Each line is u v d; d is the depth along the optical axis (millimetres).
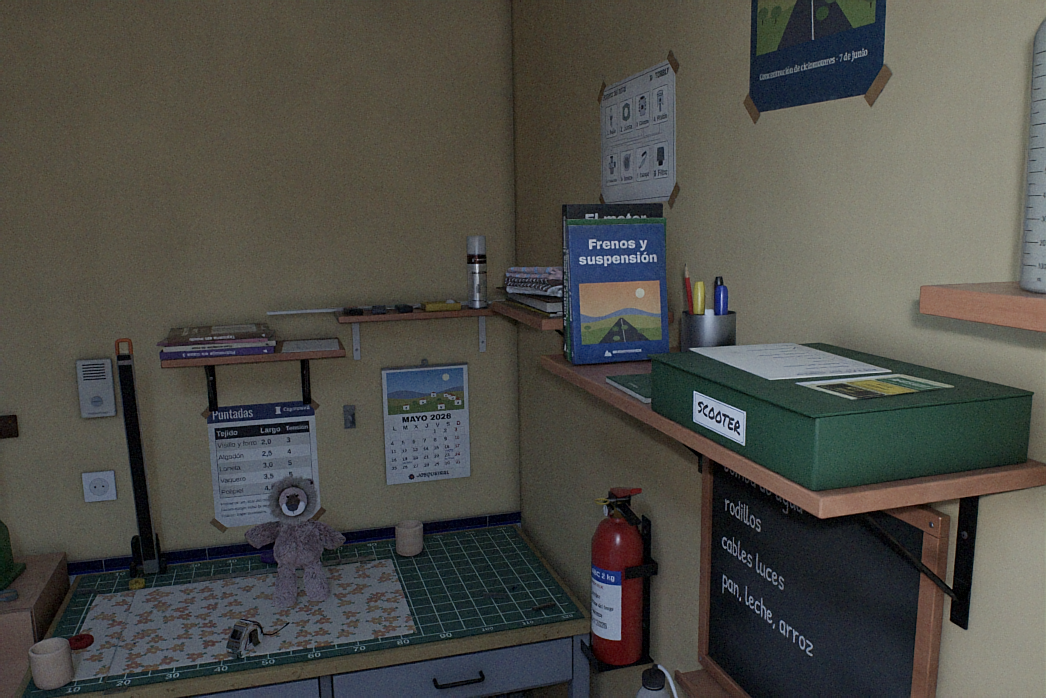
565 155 2085
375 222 2432
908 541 995
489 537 2546
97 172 2205
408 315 2318
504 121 2495
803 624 1214
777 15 1194
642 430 1742
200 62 2237
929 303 631
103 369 2258
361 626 1999
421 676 1927
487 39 2445
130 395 2140
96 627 2000
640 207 1422
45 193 2176
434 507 2611
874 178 1026
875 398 788
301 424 2456
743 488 1355
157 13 2189
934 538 943
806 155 1154
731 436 875
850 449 748
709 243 1428
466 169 2484
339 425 2489
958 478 773
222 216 2311
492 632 1970
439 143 2451
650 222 1418
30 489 2271
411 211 2457
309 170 2359
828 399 788
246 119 2291
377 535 2558
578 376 1303
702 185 1439
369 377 2494
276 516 2061
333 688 1873
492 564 2349
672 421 1005
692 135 1461
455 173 2477
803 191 1167
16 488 2260
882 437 757
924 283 957
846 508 738
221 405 2384
